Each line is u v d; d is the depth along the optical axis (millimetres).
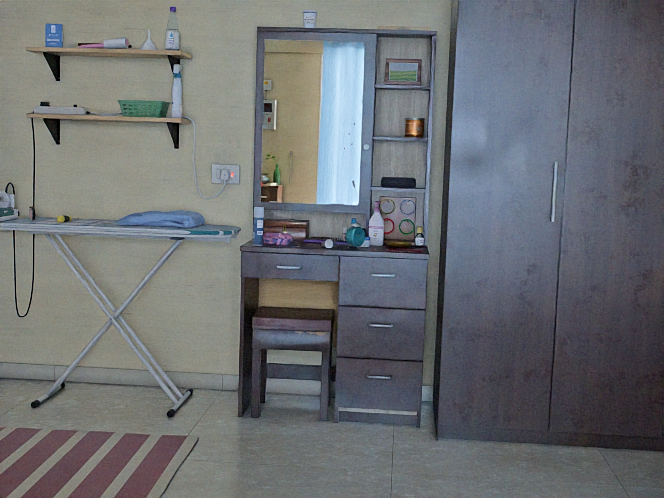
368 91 3972
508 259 3570
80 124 4263
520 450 3605
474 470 3361
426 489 3156
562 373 3602
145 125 4238
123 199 4286
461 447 3618
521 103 3499
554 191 3486
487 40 3484
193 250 4285
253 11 4138
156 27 4183
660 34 3428
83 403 4045
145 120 4034
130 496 2980
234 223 4254
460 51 3497
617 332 3566
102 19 4200
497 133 3519
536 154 3516
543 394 3617
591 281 3552
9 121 4290
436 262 4195
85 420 3801
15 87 4270
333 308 4224
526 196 3537
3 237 4356
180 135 4229
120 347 4368
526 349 3603
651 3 3419
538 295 3575
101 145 4266
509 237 3560
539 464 3450
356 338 3821
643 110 3464
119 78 4224
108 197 4291
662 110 3458
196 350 4338
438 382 3744
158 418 3863
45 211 4324
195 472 3243
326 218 4186
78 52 4048
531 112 3500
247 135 4203
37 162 4301
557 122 3496
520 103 3500
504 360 3615
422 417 4007
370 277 3787
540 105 3494
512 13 3465
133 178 4271
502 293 3586
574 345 3585
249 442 3591
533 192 3533
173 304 4322
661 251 3517
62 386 4252
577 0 3440
